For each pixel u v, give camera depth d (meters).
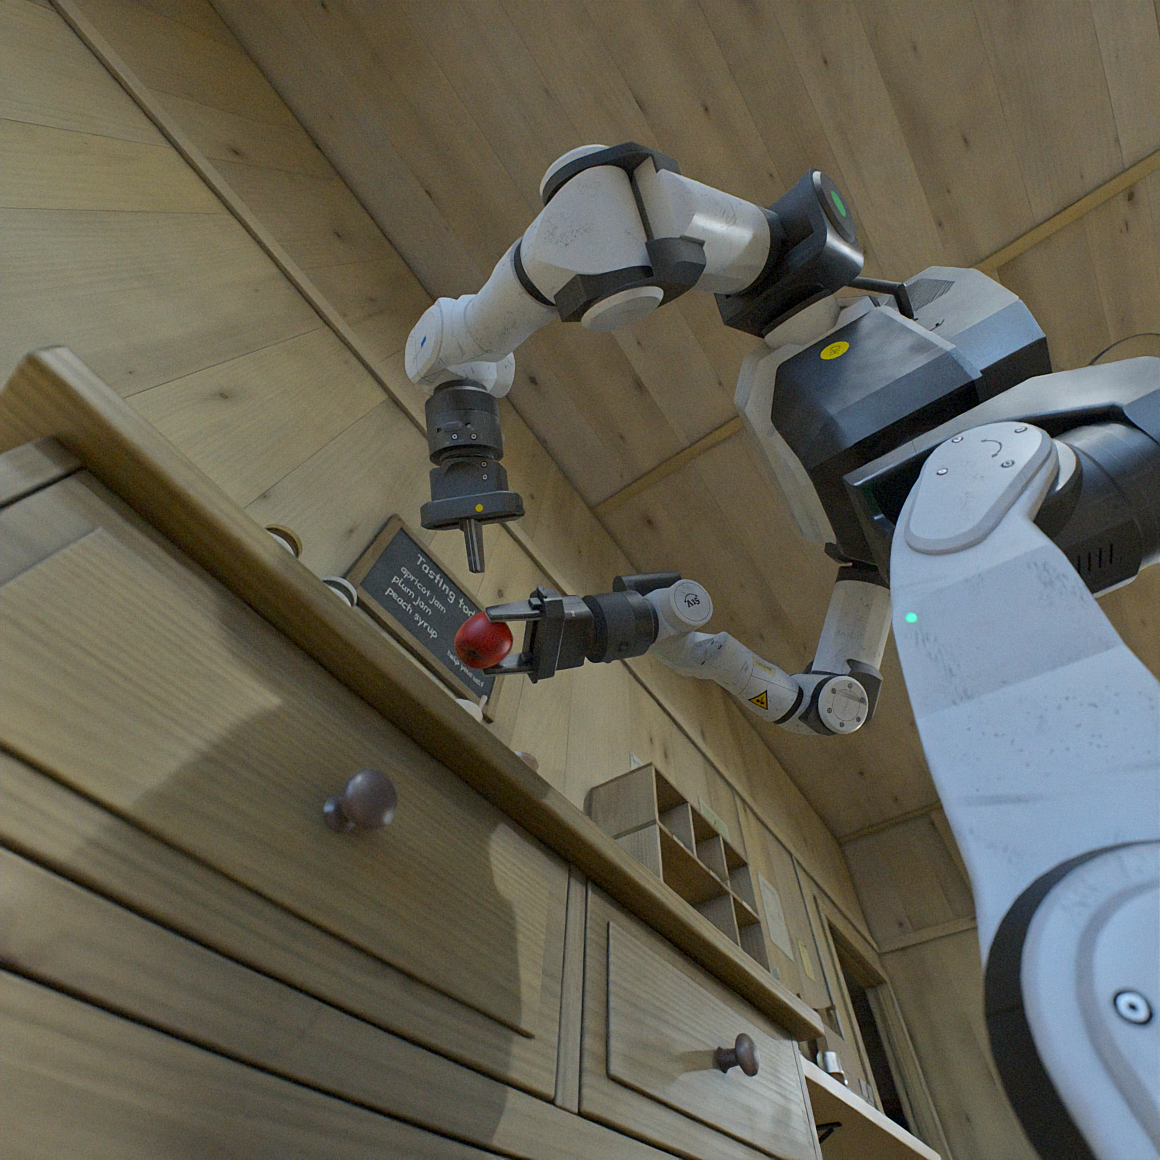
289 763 0.304
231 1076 0.218
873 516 0.504
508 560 1.793
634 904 0.522
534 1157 0.312
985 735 0.288
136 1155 0.185
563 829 0.458
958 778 0.280
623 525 2.921
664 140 2.085
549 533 2.219
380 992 0.287
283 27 1.954
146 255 1.073
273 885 0.265
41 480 0.268
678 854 1.376
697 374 2.520
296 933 0.267
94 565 0.266
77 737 0.227
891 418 0.515
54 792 0.215
